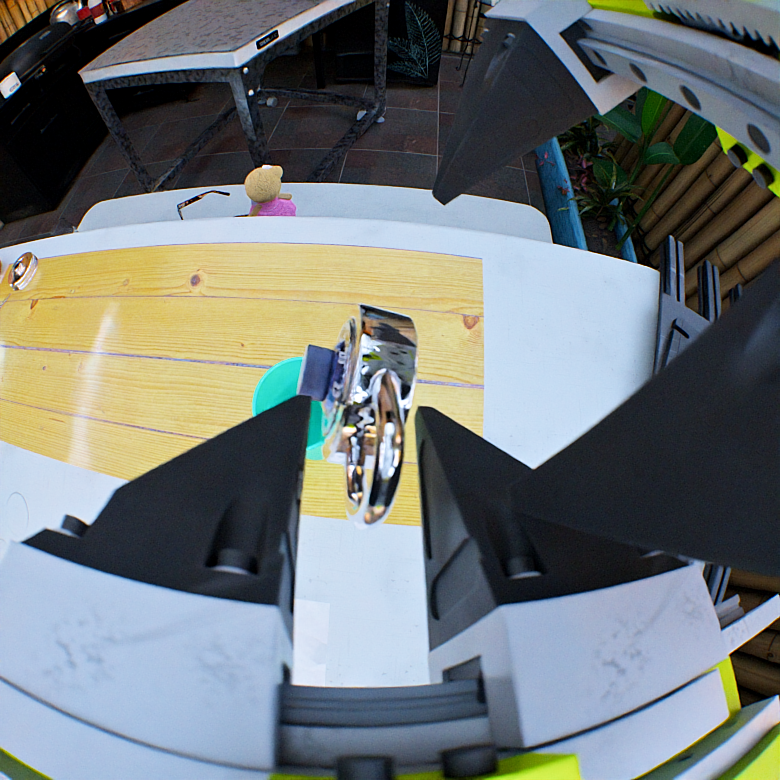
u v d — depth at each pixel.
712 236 0.901
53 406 0.375
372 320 0.104
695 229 0.996
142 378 0.394
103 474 0.357
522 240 0.475
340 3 0.767
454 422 0.098
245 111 0.766
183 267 0.441
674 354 0.383
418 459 0.098
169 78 0.679
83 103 1.272
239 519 0.056
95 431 0.370
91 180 1.477
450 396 0.403
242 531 0.055
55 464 0.354
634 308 0.454
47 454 0.355
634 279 0.469
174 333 0.412
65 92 1.092
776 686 0.374
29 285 0.431
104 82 0.692
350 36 1.374
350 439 0.101
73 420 0.372
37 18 0.762
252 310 0.425
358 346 0.099
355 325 0.109
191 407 0.387
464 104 0.100
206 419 0.384
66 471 0.353
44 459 0.354
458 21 1.638
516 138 0.098
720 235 0.869
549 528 0.062
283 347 0.412
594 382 0.417
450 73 1.804
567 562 0.054
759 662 0.483
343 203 0.854
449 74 1.798
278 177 0.661
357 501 0.097
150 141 1.561
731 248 0.815
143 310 0.421
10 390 0.376
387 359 0.099
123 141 0.990
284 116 1.599
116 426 0.374
